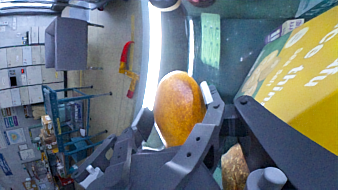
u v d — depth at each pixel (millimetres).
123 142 79
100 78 1789
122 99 1455
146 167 51
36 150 3828
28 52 2304
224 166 60
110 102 1680
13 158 3488
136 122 103
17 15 2199
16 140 3348
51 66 1929
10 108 2967
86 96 1441
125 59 1248
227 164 56
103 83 1747
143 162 56
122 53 1215
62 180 4126
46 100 1585
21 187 4060
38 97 2777
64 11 2484
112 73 1530
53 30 1393
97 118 2062
